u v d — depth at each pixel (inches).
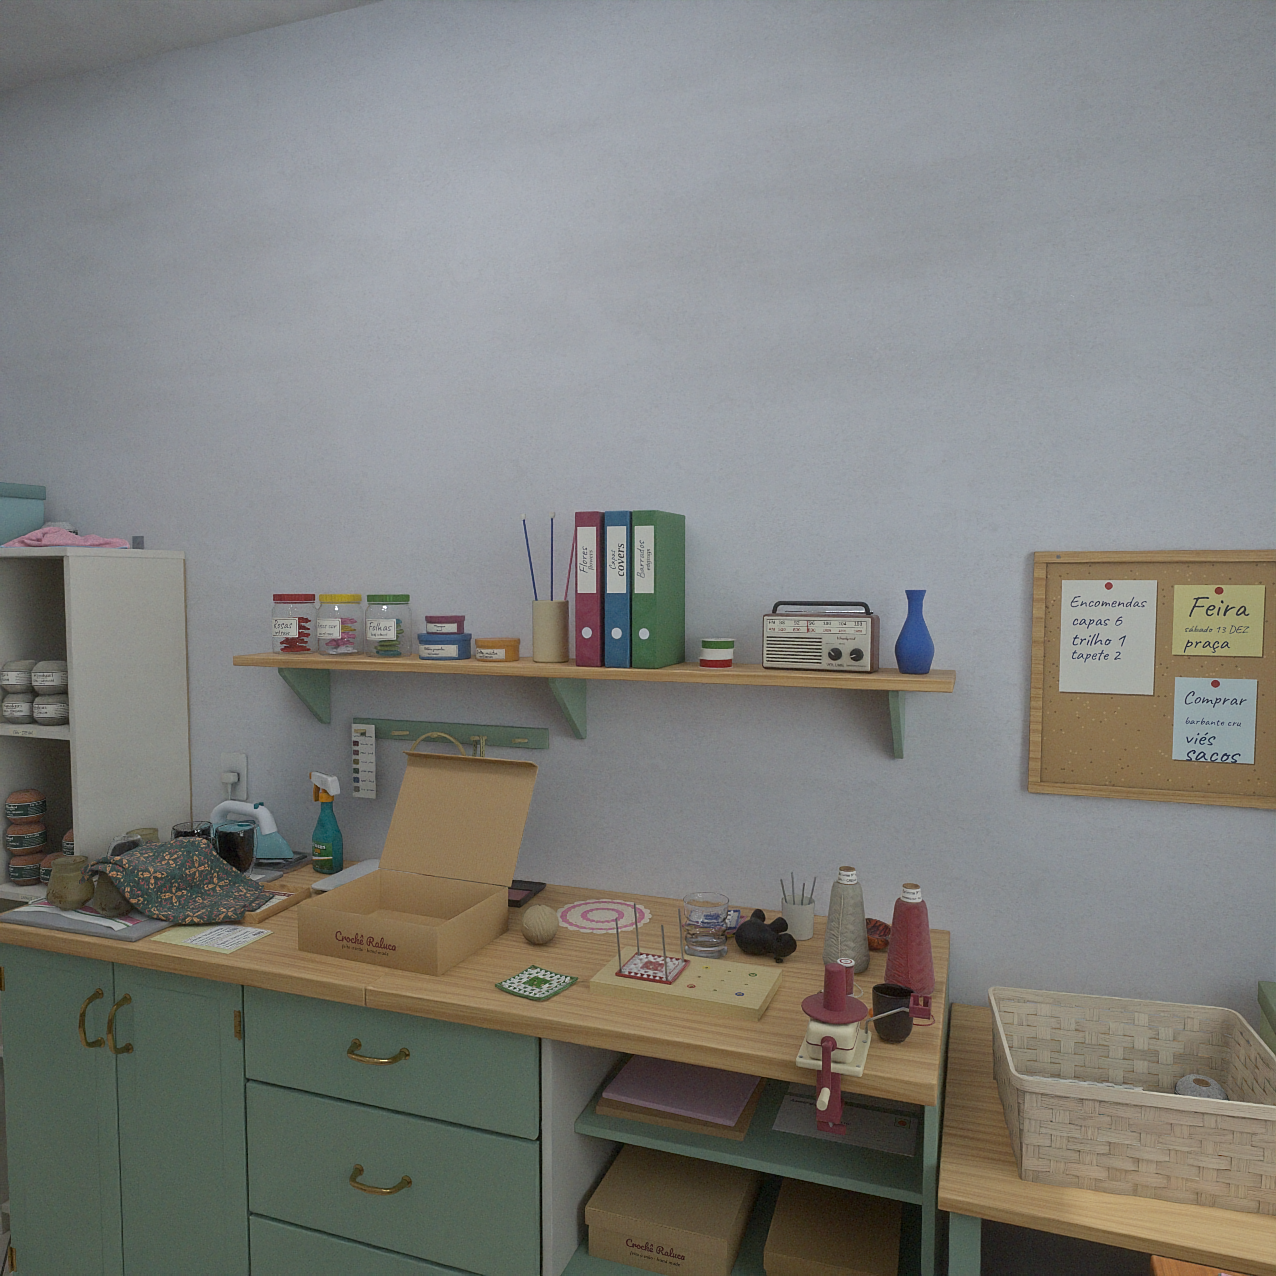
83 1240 74.86
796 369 74.26
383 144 85.26
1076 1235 48.03
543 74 79.81
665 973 61.33
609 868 82.03
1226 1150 48.59
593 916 75.47
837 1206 65.52
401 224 85.12
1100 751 68.13
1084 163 66.80
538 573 82.64
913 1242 66.20
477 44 81.65
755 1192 69.87
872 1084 51.81
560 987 62.13
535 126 80.32
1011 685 70.38
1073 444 68.07
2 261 101.38
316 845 86.79
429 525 85.96
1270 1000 60.65
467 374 83.80
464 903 73.89
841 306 72.86
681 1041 55.40
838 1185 58.81
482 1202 62.47
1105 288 66.81
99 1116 73.58
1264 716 64.63
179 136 92.69
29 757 92.79
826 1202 65.94
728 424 76.31
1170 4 64.52
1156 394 66.15
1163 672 66.50
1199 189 64.58
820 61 72.32
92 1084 73.54
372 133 85.56
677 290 77.06
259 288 90.61
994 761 71.09
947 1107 58.43
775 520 75.50
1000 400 69.50
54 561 94.84
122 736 88.87
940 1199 50.18
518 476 82.73
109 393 97.52
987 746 71.19
